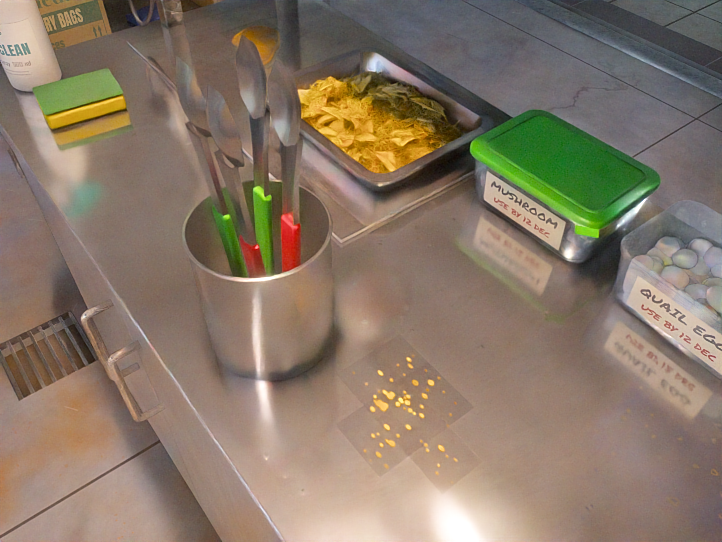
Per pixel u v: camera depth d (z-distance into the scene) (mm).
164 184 747
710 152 2234
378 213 708
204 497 1045
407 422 536
